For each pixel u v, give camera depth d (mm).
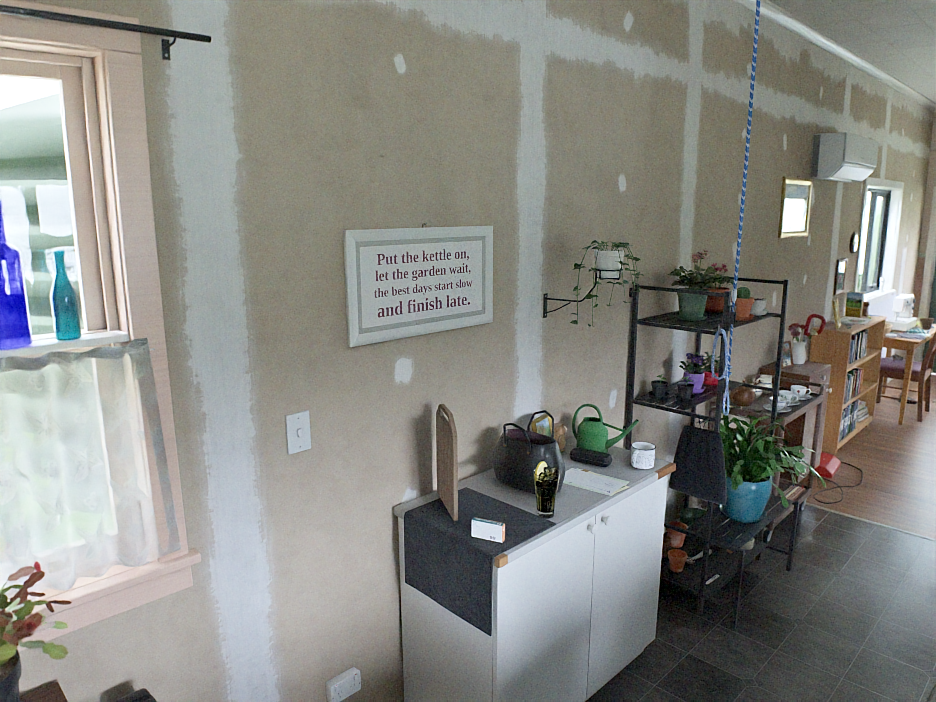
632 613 2458
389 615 2203
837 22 3800
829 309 5058
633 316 2960
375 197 1917
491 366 2379
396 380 2076
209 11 1505
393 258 1985
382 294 1976
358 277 1907
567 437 2781
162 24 1438
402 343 2071
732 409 3553
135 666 1607
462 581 1916
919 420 5543
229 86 1568
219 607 1751
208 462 1673
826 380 4202
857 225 5288
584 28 2472
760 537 3353
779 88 3814
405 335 2051
